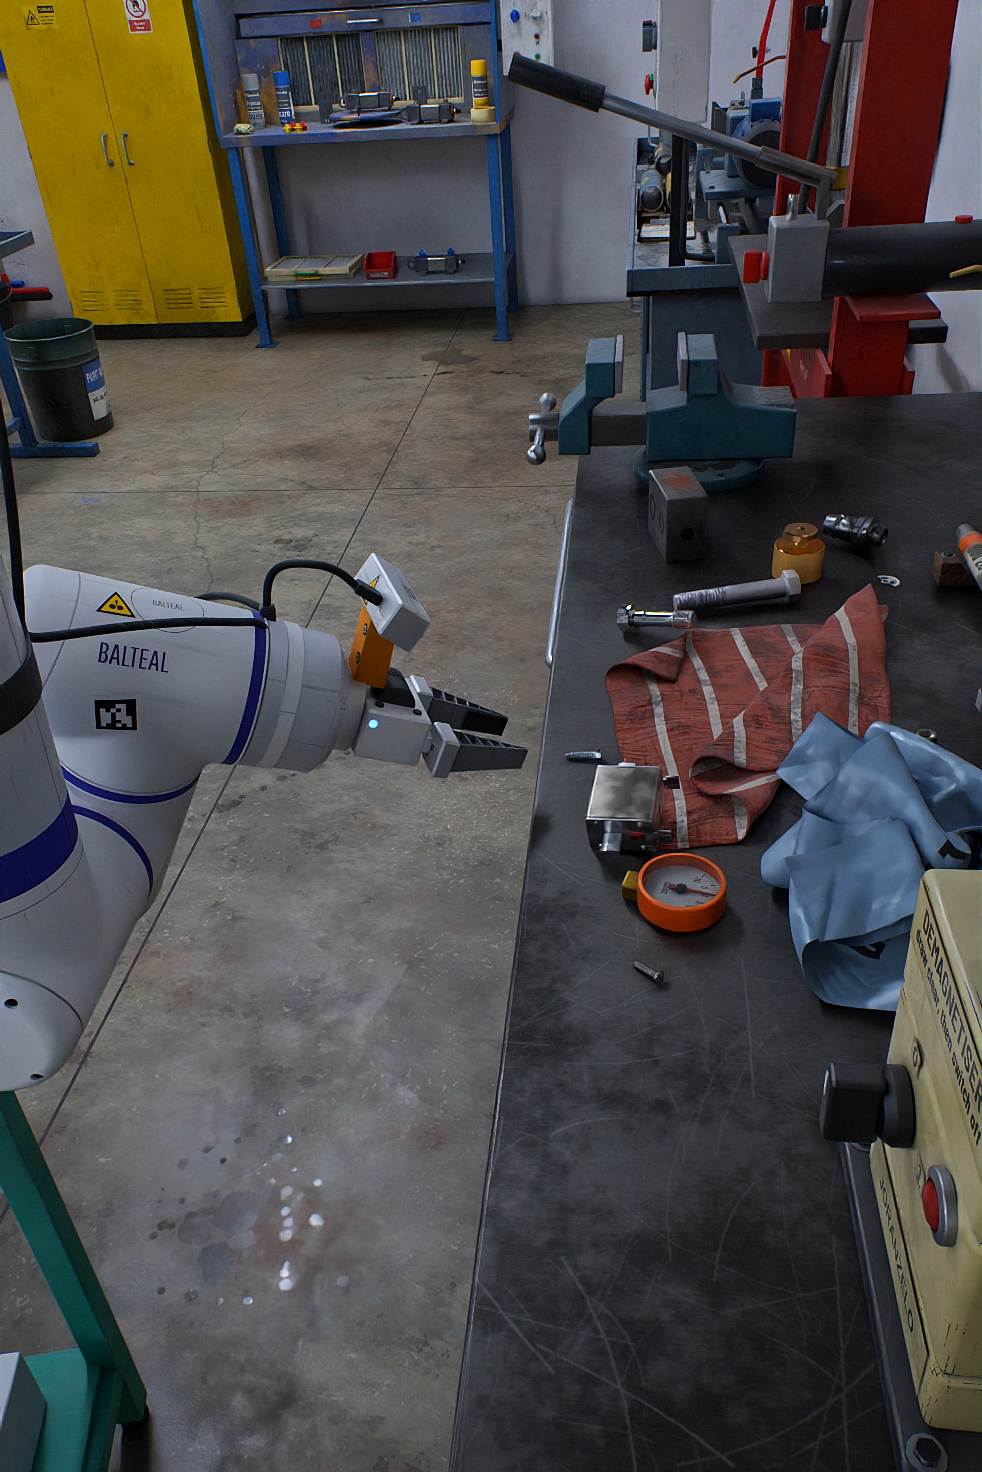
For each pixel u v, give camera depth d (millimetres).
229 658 675
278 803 2323
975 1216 366
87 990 624
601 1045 610
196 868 2165
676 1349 476
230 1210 1554
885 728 739
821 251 1467
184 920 2046
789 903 647
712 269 2588
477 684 2668
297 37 4975
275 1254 1497
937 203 2488
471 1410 461
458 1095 1688
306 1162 1609
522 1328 487
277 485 3824
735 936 672
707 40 2373
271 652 690
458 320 5513
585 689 914
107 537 3534
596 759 828
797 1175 539
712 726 857
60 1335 1429
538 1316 491
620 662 946
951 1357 406
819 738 754
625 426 1257
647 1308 491
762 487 1239
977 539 1020
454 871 2112
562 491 3630
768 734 828
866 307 1482
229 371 5004
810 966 635
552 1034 618
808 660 899
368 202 5491
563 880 723
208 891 2108
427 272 5222
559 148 5275
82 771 690
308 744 707
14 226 5737
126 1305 1454
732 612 1007
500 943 1947
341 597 3094
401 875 2111
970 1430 431
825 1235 514
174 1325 1429
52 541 3532
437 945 1952
